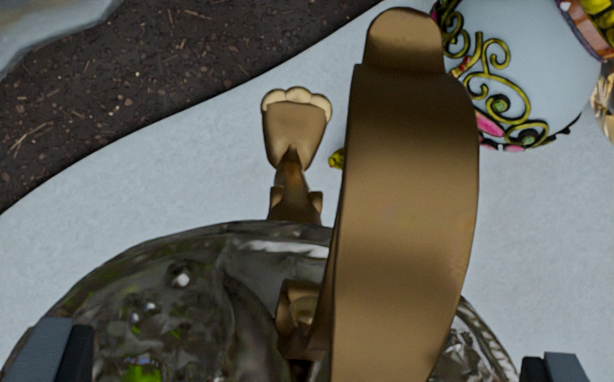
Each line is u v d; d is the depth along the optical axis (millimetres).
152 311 167
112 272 177
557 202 590
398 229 98
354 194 98
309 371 157
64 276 538
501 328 608
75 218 529
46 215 525
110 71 513
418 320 100
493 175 575
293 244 173
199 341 162
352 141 99
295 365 158
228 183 542
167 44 514
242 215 549
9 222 522
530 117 498
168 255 176
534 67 489
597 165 588
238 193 545
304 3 525
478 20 494
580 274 608
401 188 98
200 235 175
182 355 161
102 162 523
